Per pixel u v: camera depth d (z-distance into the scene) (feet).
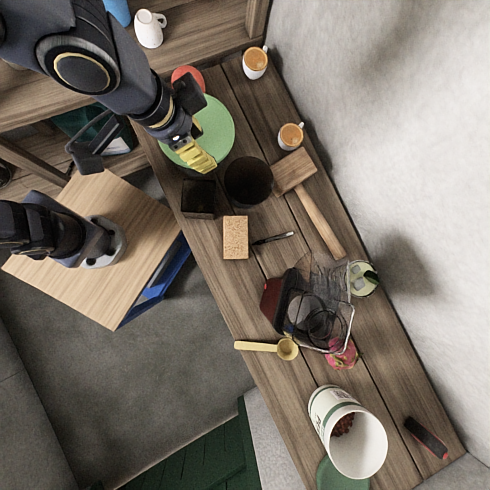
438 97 1.149
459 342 1.688
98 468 4.233
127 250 2.433
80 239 1.787
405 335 2.145
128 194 2.467
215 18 2.076
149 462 4.332
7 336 4.136
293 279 1.429
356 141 1.716
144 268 2.442
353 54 1.448
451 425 2.141
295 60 1.935
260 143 2.091
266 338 1.995
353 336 2.087
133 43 0.572
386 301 2.142
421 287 1.770
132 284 2.419
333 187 2.150
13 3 0.369
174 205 1.971
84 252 1.856
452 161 1.210
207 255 1.979
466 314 1.534
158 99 0.663
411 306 1.964
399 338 2.135
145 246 2.456
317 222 2.007
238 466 3.318
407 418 2.098
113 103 0.604
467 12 0.951
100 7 0.482
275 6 1.890
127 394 4.352
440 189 1.323
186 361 4.508
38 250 1.476
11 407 3.721
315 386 2.020
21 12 0.380
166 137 0.786
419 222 1.536
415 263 1.719
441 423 2.131
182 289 4.579
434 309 1.753
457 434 2.207
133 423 4.337
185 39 2.033
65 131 2.610
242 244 1.923
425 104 1.210
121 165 3.245
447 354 1.846
